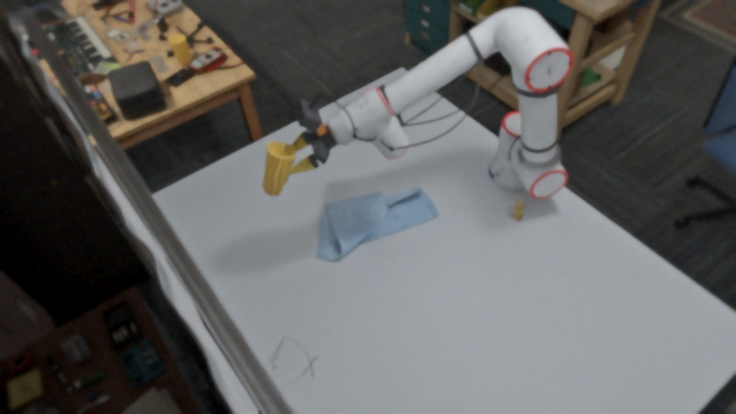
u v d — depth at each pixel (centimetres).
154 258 81.6
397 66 350.3
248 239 163.8
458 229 163.0
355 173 179.4
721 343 136.8
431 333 141.8
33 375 141.9
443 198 171.0
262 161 184.7
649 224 262.1
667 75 333.4
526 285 149.8
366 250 159.5
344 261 157.3
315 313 147.0
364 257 157.9
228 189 177.2
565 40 276.7
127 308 154.6
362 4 399.9
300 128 194.6
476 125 191.8
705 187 275.4
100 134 94.6
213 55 235.3
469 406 129.4
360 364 137.2
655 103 317.5
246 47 370.9
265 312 147.8
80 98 101.3
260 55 364.3
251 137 258.2
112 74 214.4
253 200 173.7
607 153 293.3
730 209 252.2
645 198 272.4
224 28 387.1
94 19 264.3
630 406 127.8
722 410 205.4
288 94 336.7
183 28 255.9
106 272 235.1
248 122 249.7
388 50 361.8
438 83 134.4
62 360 145.4
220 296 151.6
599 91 304.7
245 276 155.5
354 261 157.2
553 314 143.8
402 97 135.3
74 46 240.0
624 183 279.3
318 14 393.7
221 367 102.5
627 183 279.2
